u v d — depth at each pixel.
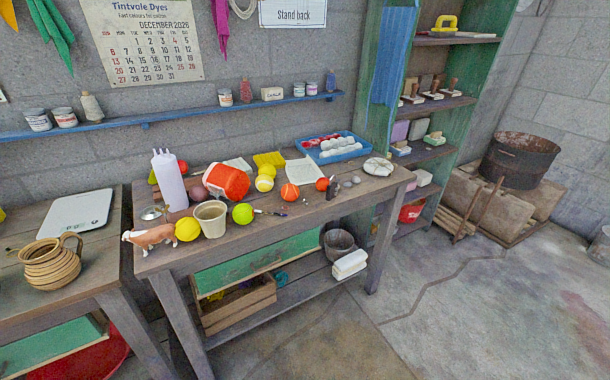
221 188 0.851
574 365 1.268
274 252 0.941
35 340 0.656
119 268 0.680
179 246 0.747
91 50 0.790
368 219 1.540
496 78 1.935
